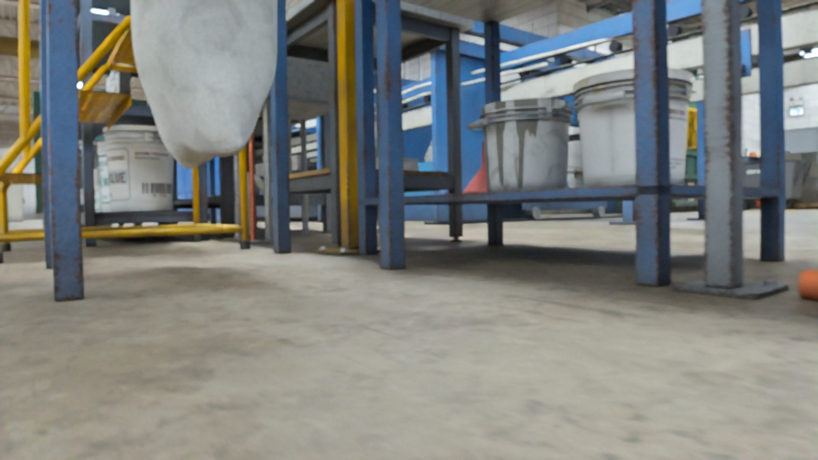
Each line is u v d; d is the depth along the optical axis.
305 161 2.795
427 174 1.986
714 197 0.741
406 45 2.215
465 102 4.464
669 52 3.278
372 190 1.515
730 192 0.723
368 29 1.498
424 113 5.305
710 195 0.745
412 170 2.026
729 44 0.715
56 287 0.767
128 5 2.855
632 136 1.071
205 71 1.043
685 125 1.100
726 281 0.731
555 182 1.350
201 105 1.040
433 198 1.253
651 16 0.805
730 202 0.723
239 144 1.025
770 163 1.123
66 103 0.771
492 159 1.391
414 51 2.197
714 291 0.726
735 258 0.730
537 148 1.327
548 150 1.333
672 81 1.052
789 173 9.032
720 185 0.733
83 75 1.525
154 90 1.091
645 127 0.822
